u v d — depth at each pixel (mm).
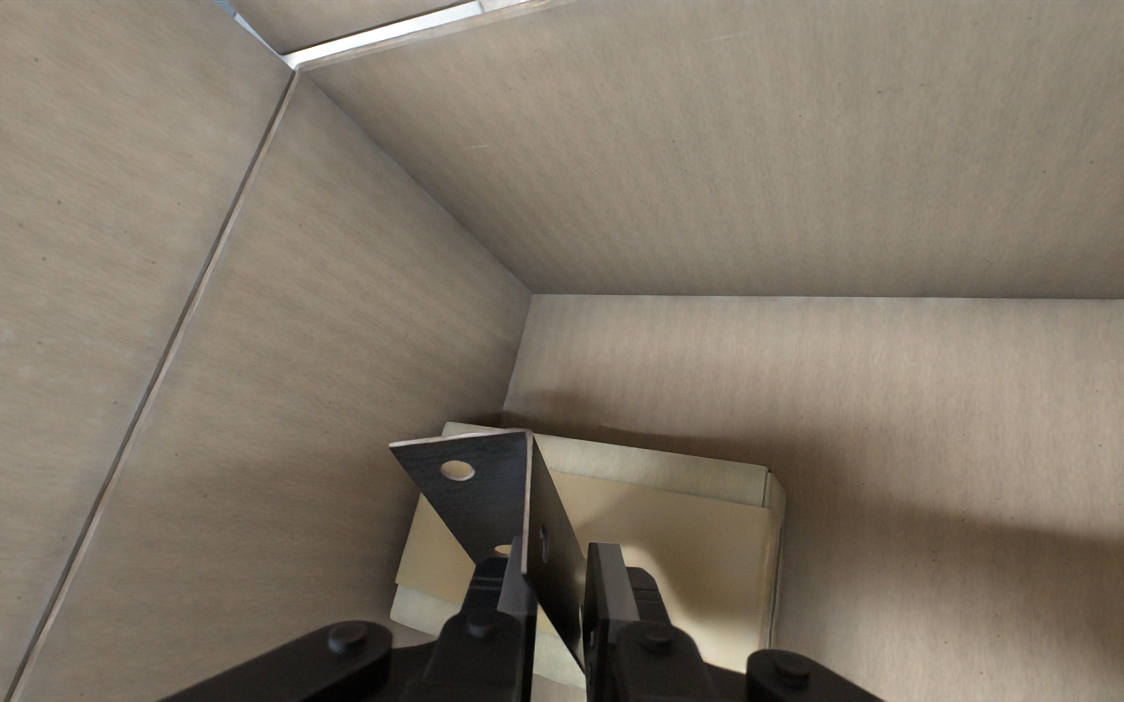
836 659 180
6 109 115
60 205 122
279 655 75
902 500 189
